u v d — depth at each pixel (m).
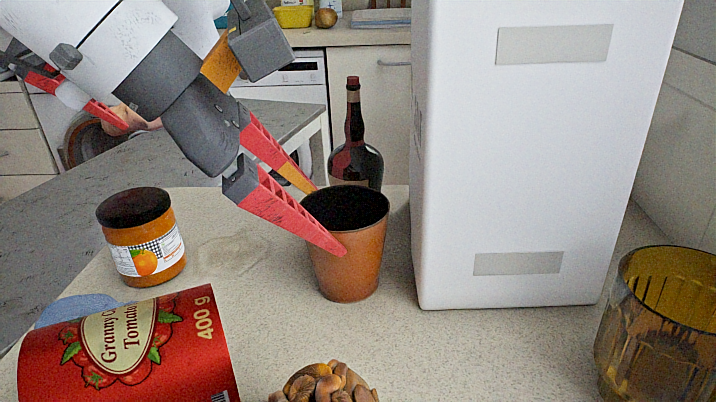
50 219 0.700
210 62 0.296
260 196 0.288
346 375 0.266
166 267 0.436
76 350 0.255
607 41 0.280
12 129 1.874
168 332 0.269
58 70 0.277
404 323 0.385
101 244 0.634
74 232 0.664
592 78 0.292
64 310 0.361
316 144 1.161
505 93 0.298
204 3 0.836
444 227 0.350
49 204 0.743
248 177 0.278
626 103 0.300
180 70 0.285
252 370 0.349
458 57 0.286
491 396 0.320
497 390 0.324
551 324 0.377
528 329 0.373
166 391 0.260
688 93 0.439
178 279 0.448
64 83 0.286
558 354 0.350
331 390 0.239
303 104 1.144
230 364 0.273
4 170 1.968
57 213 0.715
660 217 0.489
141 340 0.264
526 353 0.352
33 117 1.839
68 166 1.905
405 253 0.471
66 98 0.287
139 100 0.284
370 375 0.341
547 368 0.339
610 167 0.324
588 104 0.301
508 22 0.275
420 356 0.354
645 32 0.278
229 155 0.279
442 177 0.329
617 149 0.317
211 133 0.274
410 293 0.417
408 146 1.806
